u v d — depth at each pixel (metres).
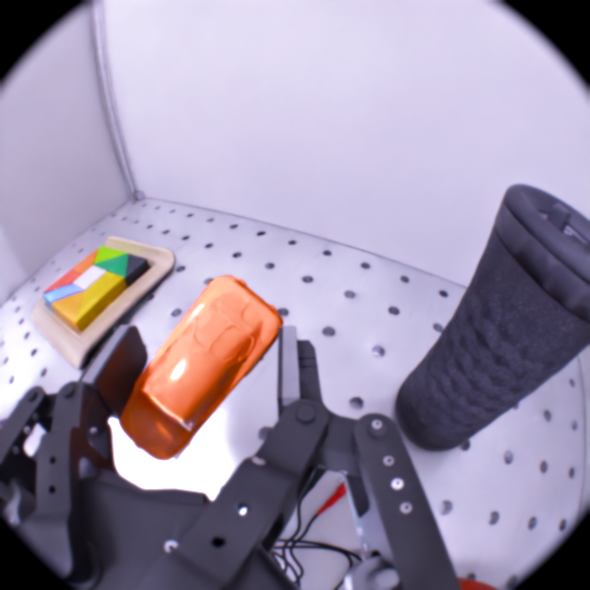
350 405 0.206
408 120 0.196
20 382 0.191
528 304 0.067
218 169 0.353
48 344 0.232
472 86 0.140
